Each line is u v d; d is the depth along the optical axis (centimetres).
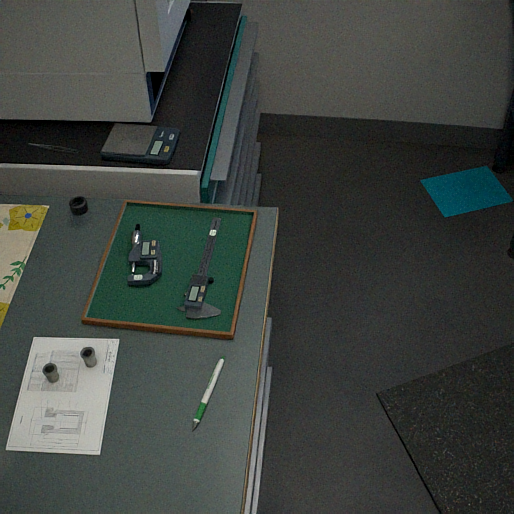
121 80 142.4
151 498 98.4
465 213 256.3
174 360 113.6
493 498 184.9
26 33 134.7
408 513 183.6
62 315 119.3
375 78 261.2
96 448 103.2
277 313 226.7
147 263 124.7
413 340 220.0
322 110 274.7
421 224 252.5
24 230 132.2
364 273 237.6
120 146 144.2
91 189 147.5
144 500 98.2
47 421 106.0
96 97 146.1
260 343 115.9
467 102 265.4
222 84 167.1
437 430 198.6
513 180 268.3
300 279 235.8
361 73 260.1
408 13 239.1
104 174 143.9
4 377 111.1
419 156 276.6
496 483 187.7
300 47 253.7
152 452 103.1
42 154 146.3
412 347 218.3
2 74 142.7
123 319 118.2
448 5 235.1
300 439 198.1
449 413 202.1
